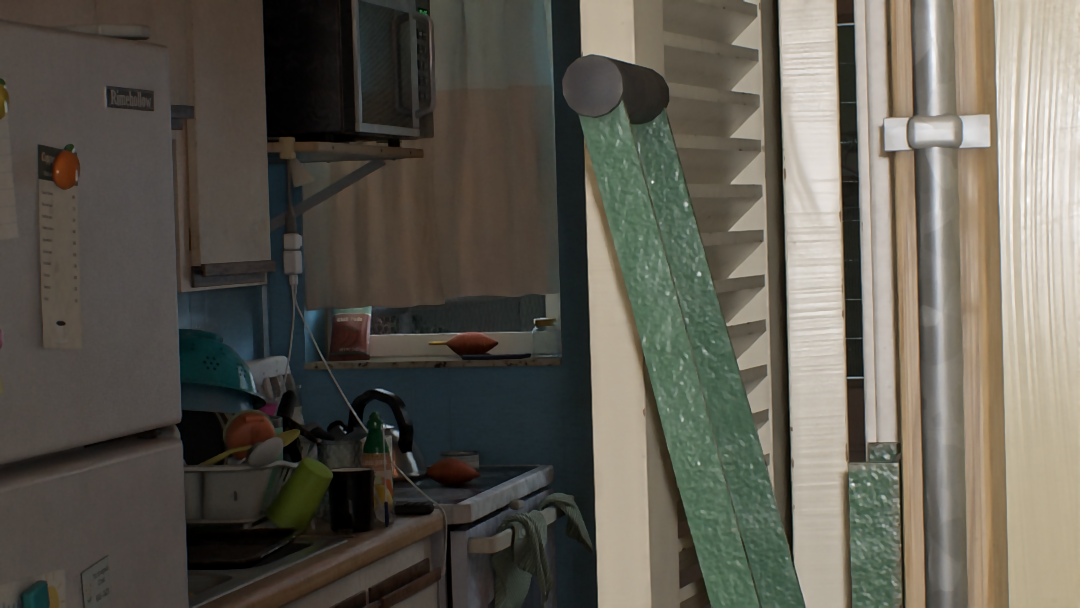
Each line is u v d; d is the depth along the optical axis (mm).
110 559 2758
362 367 5636
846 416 1225
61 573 2629
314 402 5680
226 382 4515
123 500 2798
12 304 2530
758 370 1451
